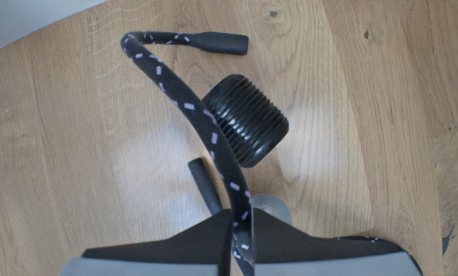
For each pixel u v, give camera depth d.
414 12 0.206
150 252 0.085
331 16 0.211
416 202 0.211
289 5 0.212
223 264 0.089
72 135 0.225
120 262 0.076
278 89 0.215
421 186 0.210
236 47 0.204
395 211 0.212
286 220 0.202
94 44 0.222
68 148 0.226
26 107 0.227
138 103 0.221
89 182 0.225
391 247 0.079
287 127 0.186
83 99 0.224
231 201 0.122
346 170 0.214
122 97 0.222
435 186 0.209
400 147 0.211
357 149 0.213
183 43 0.194
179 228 0.222
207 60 0.217
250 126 0.177
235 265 0.221
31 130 0.228
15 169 0.230
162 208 0.222
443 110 0.207
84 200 0.226
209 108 0.180
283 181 0.217
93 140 0.224
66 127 0.225
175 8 0.217
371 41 0.209
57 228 0.229
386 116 0.211
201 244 0.091
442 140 0.208
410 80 0.208
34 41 0.225
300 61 0.213
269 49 0.214
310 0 0.211
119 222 0.225
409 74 0.208
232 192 0.119
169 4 0.218
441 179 0.209
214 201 0.206
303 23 0.212
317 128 0.214
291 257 0.080
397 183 0.211
